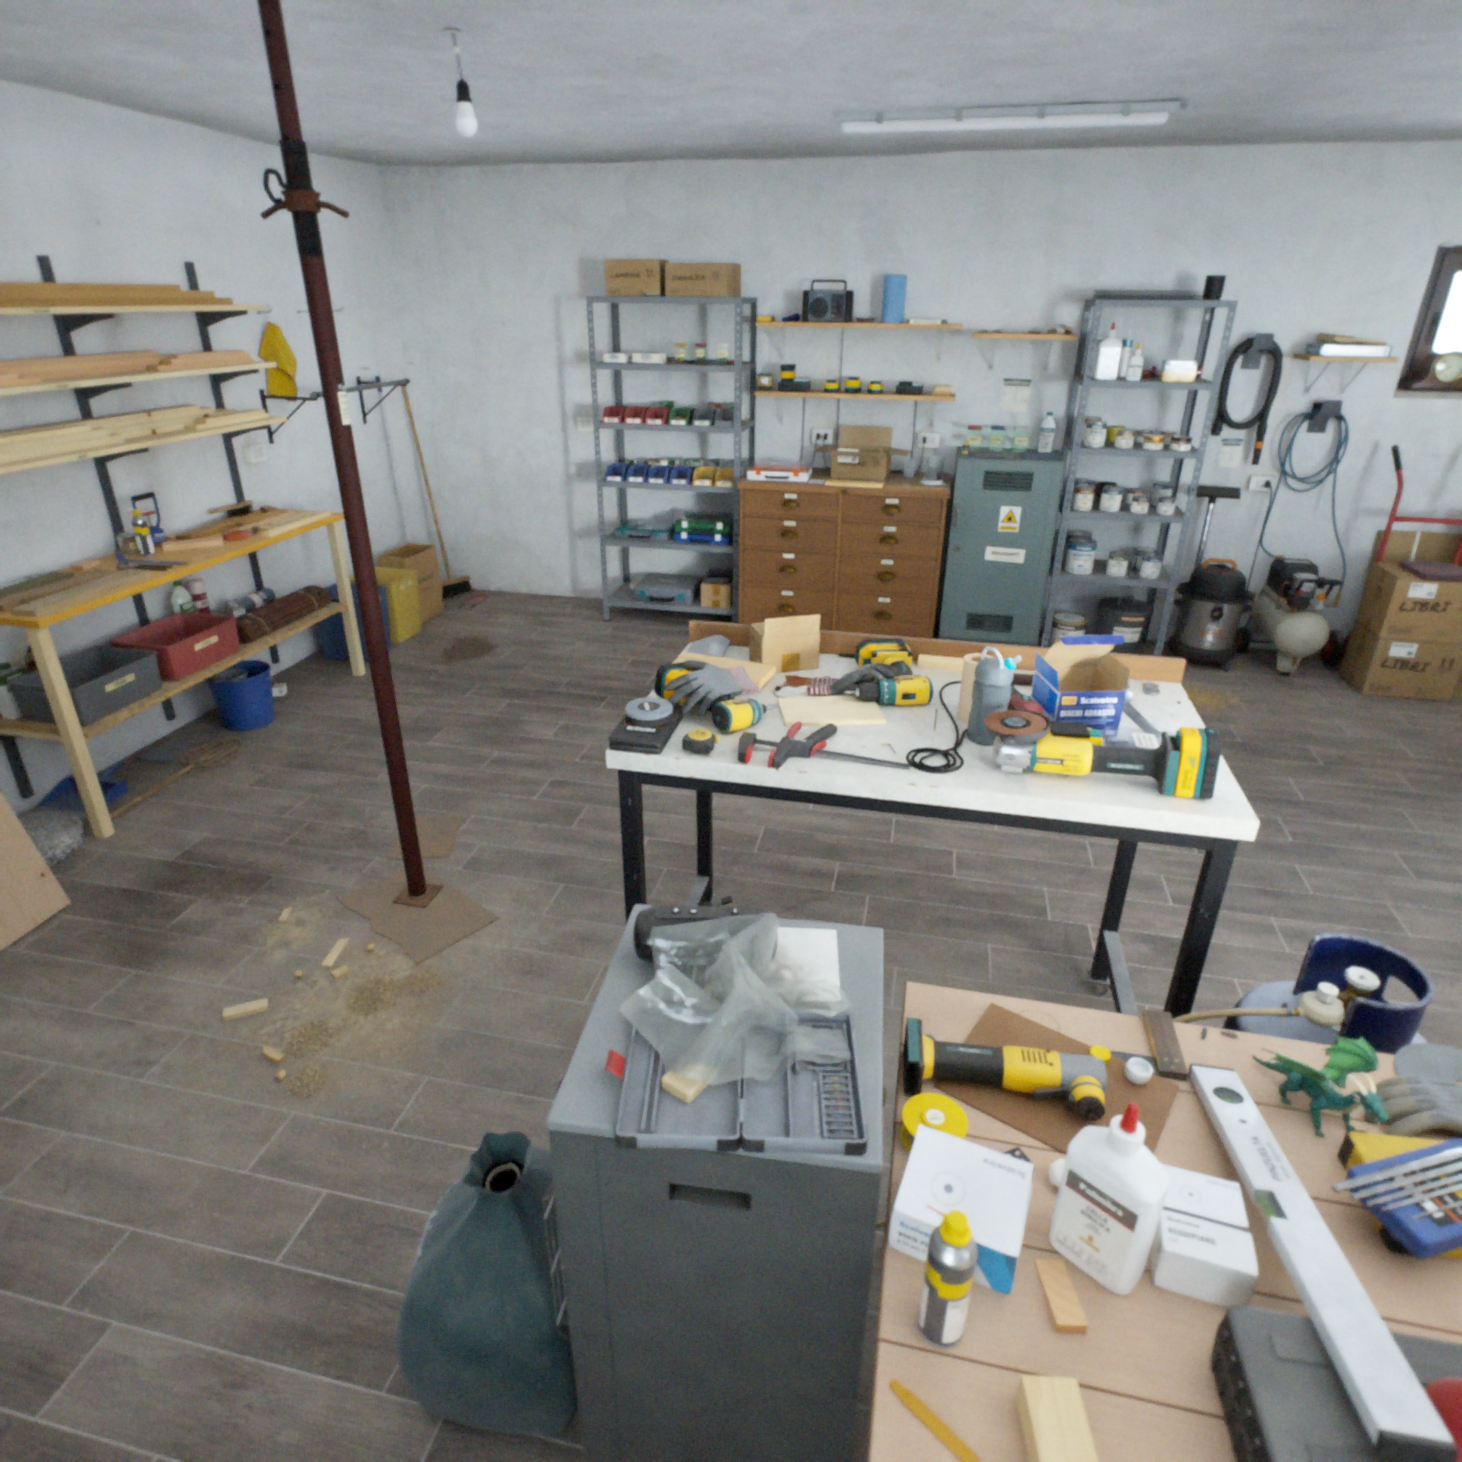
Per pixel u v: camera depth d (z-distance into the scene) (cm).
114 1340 175.0
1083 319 475.0
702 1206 117.4
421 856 325.2
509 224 519.0
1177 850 331.8
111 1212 199.3
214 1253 190.9
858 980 139.1
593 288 523.3
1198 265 456.0
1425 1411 87.5
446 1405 155.0
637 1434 141.9
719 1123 114.6
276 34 204.2
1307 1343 97.4
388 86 324.3
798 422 529.0
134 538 372.6
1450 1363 95.9
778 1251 119.1
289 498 477.7
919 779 177.5
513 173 507.5
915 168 465.0
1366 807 360.6
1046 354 486.3
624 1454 144.8
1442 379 460.2
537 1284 150.9
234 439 436.8
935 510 478.5
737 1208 116.8
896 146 439.7
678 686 198.7
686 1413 137.5
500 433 571.3
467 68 297.0
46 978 266.9
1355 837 340.5
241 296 432.2
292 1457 157.6
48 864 317.4
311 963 273.5
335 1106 225.5
